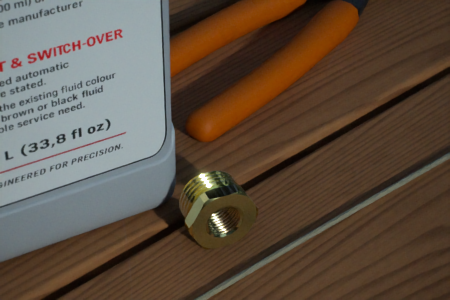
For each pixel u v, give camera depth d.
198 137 0.413
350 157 0.413
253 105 0.426
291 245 0.373
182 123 0.427
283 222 0.385
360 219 0.387
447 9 0.493
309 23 0.462
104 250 0.374
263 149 0.416
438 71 0.461
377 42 0.472
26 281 0.362
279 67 0.436
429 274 0.367
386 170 0.407
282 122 0.429
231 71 0.455
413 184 0.401
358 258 0.372
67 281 0.365
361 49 0.468
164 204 0.391
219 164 0.409
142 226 0.383
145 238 0.382
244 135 0.422
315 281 0.363
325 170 0.407
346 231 0.382
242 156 0.412
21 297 0.357
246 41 0.472
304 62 0.445
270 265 0.369
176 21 0.484
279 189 0.398
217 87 0.446
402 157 0.413
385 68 0.458
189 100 0.439
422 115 0.433
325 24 0.459
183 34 0.453
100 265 0.372
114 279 0.363
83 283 0.371
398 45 0.471
